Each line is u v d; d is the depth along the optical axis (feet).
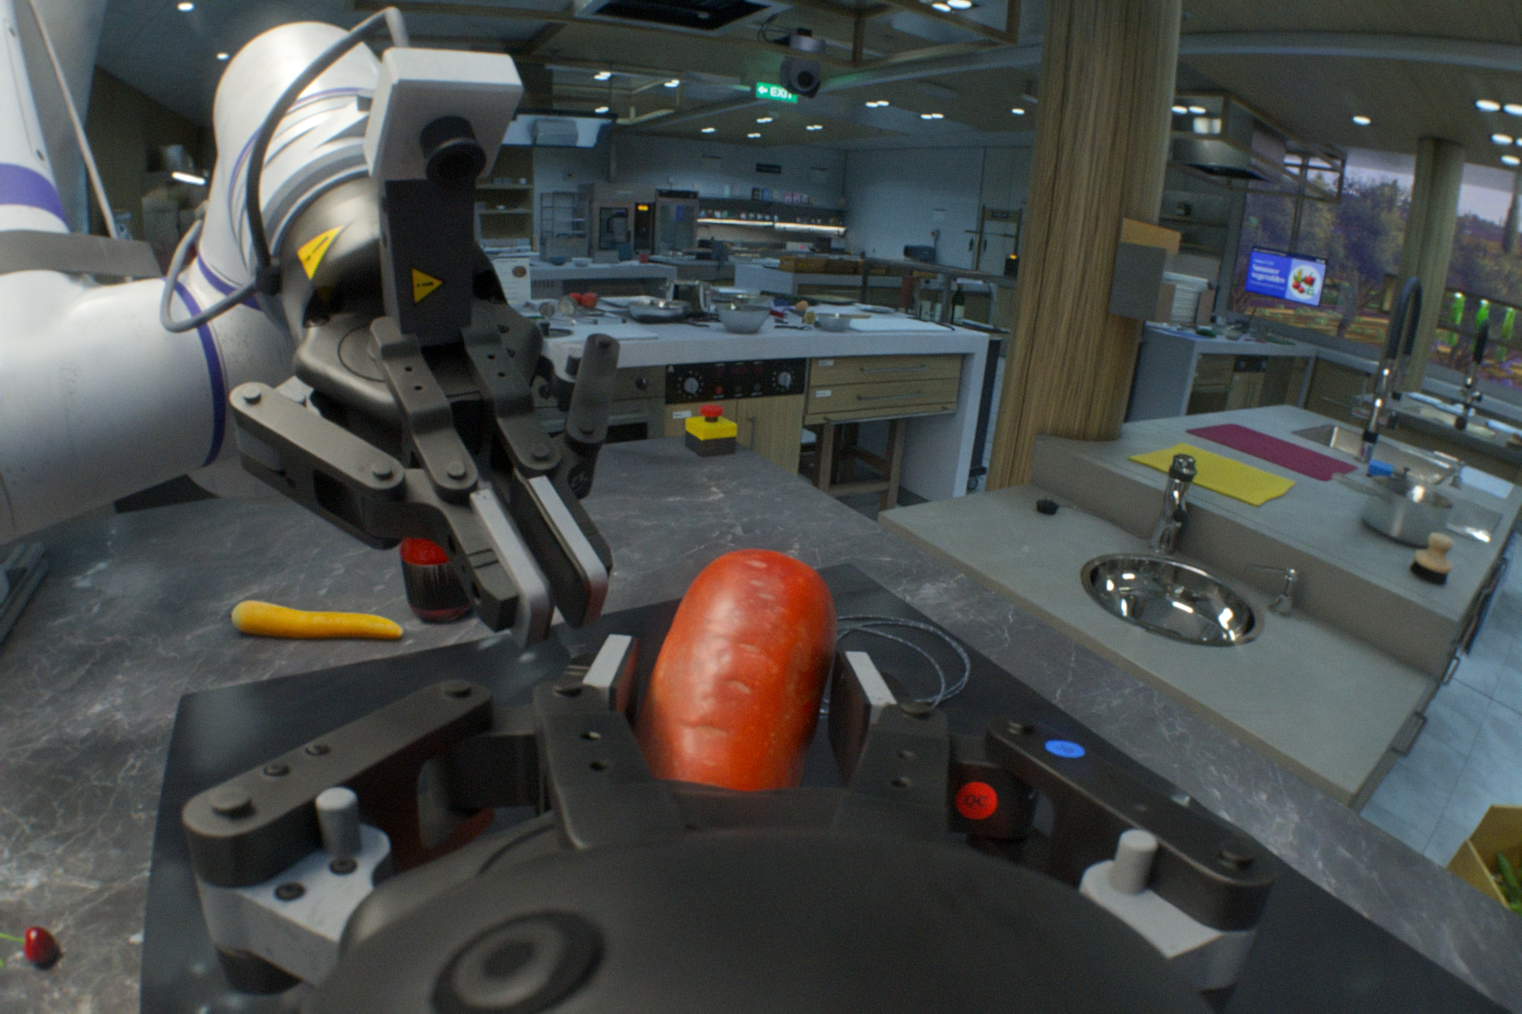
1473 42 5.527
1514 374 13.437
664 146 30.694
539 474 0.629
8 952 0.889
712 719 0.477
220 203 0.865
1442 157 9.851
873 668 0.510
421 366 0.634
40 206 0.714
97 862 1.180
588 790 0.245
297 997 1.049
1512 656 7.859
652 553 2.959
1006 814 0.386
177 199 18.202
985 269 29.344
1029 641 2.497
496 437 0.670
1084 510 4.714
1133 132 4.334
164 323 0.789
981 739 0.423
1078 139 4.478
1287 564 3.579
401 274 0.620
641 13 8.211
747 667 0.496
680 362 7.653
